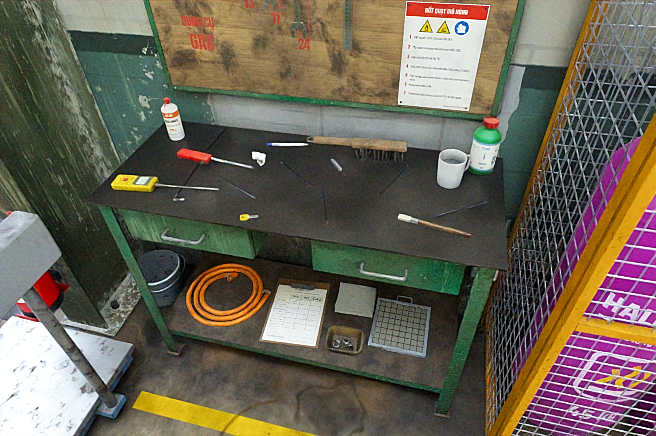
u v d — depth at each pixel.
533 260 1.670
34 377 1.721
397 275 1.231
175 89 1.563
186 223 1.311
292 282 1.939
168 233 1.365
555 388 1.432
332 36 1.303
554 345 0.996
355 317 1.800
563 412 1.468
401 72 1.321
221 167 1.436
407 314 1.791
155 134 1.597
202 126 1.629
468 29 1.196
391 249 1.147
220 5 1.326
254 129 1.604
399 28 1.241
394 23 1.236
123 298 2.119
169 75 1.533
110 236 2.058
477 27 1.187
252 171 1.415
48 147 1.653
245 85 1.486
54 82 1.636
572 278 0.927
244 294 1.902
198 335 1.758
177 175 1.410
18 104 1.509
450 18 1.189
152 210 1.288
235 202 1.304
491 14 1.161
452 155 1.327
